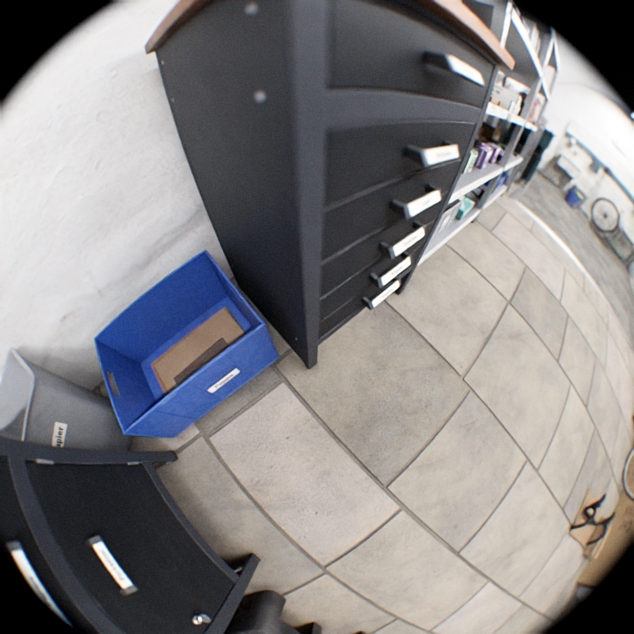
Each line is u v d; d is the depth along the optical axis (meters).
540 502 0.540
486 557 0.472
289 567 0.541
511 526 0.522
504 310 0.996
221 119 0.223
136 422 0.494
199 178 0.479
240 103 0.174
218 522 0.614
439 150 0.271
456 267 1.100
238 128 0.214
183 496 0.649
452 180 0.470
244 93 0.157
